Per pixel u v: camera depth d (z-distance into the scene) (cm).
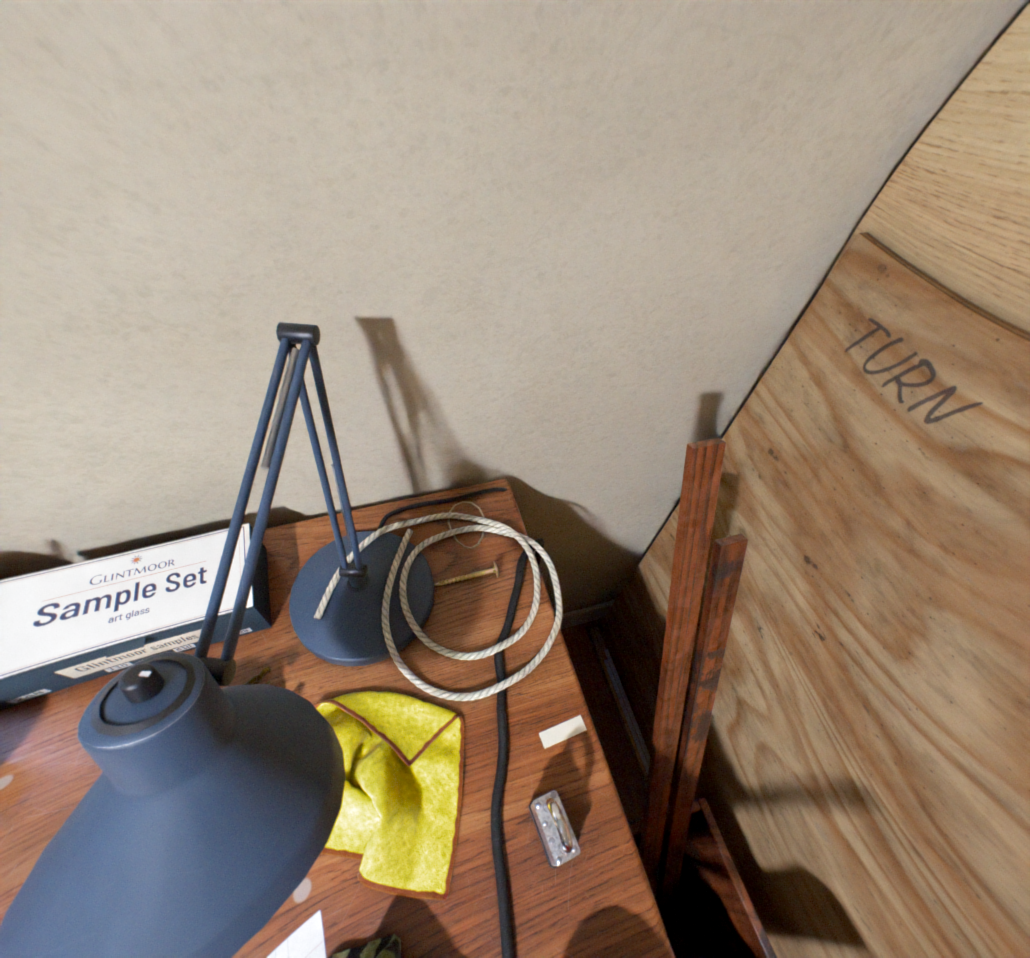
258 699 33.7
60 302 43.2
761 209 54.8
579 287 56.0
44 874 29.9
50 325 44.4
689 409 79.8
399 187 42.9
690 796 78.5
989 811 56.2
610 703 131.8
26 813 52.3
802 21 43.2
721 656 62.3
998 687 52.1
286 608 63.5
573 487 88.1
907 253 53.6
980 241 48.7
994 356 47.6
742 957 83.7
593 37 38.9
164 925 28.6
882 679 61.9
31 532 61.6
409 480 73.7
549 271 53.4
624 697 130.4
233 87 35.7
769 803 84.9
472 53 37.5
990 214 48.2
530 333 59.0
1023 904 57.3
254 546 34.1
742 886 79.7
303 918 47.6
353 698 56.8
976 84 49.2
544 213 48.3
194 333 47.7
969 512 50.7
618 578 127.7
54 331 44.8
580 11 37.7
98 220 39.5
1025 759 52.4
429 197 44.2
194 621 55.7
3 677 52.6
